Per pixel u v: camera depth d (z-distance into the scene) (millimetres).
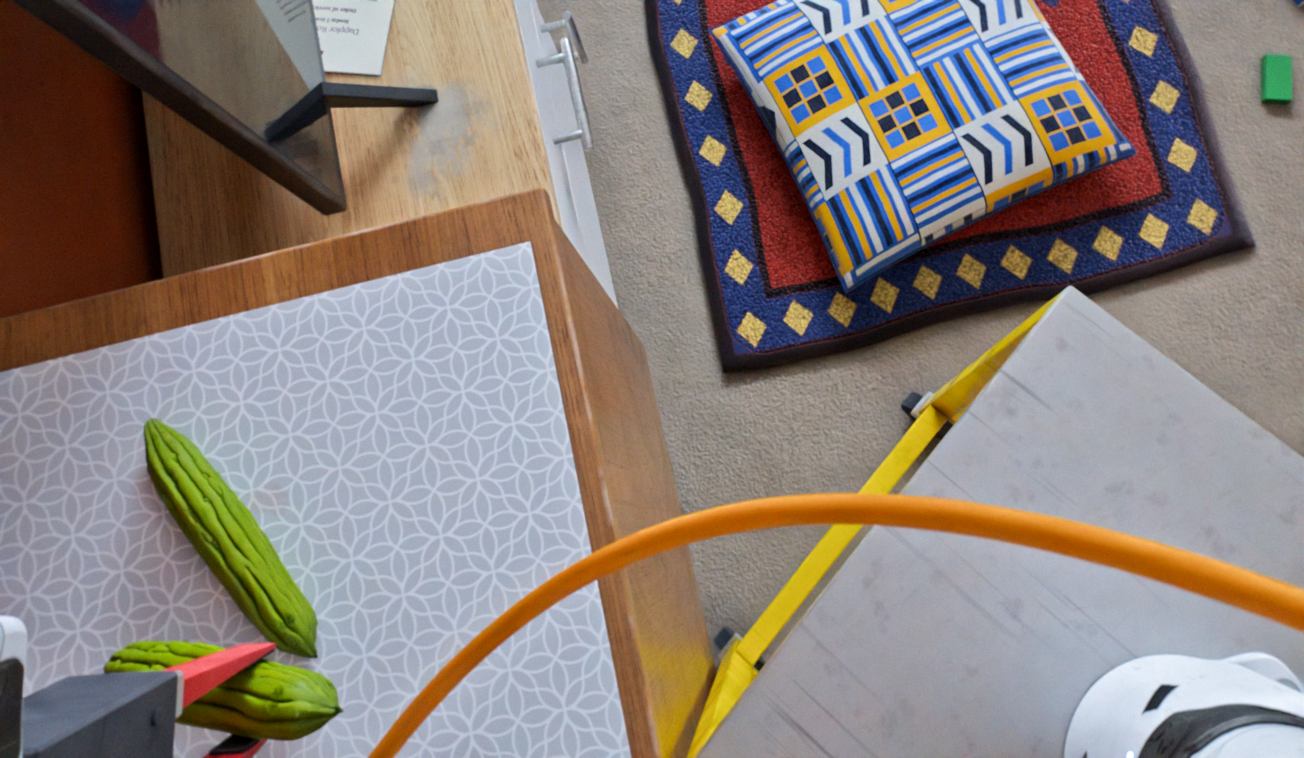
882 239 1464
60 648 721
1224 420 735
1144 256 1521
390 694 698
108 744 389
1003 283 1526
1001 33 1500
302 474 737
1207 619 706
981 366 996
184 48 775
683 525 190
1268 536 716
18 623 329
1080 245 1532
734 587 1462
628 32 1679
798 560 1465
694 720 946
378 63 1141
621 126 1641
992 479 737
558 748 682
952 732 701
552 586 210
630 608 702
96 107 1095
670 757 748
